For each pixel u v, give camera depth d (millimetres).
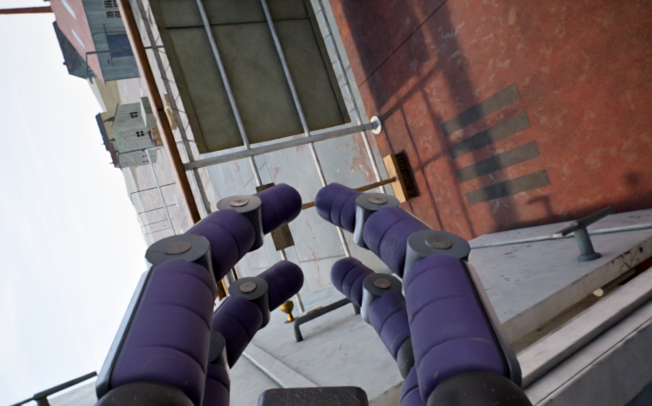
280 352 917
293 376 692
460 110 1621
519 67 1346
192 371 88
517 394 76
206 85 1835
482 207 1666
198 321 102
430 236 134
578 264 825
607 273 771
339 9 2148
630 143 1122
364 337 818
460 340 89
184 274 113
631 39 1051
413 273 121
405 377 150
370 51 2019
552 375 521
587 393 499
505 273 947
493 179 1575
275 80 1986
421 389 90
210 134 1807
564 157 1299
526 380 514
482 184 1631
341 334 897
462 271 115
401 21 1768
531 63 1306
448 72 1619
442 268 114
